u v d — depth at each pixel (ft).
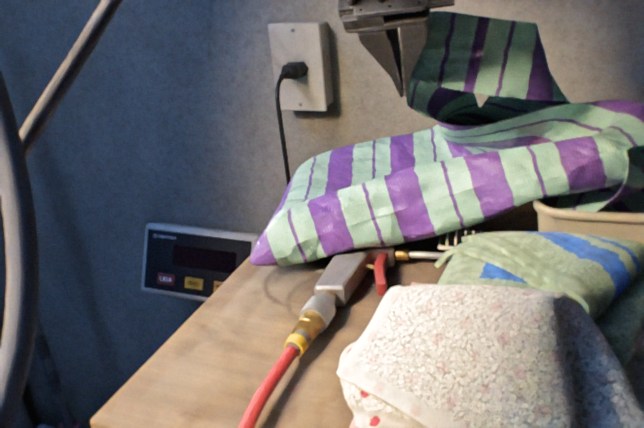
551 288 1.257
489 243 1.469
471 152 2.118
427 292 1.263
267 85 2.809
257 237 2.988
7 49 3.330
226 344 1.509
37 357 4.583
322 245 1.718
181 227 3.159
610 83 2.255
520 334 1.035
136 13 2.911
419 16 1.314
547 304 1.026
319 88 2.576
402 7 1.287
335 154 2.287
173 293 3.165
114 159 3.388
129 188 3.442
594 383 1.042
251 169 3.056
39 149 3.582
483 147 1.975
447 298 1.216
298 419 1.251
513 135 1.835
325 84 2.601
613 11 2.151
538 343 1.010
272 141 2.934
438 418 1.053
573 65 2.275
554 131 1.805
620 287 1.205
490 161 1.625
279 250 1.711
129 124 3.233
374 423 1.116
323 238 1.711
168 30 2.884
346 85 2.658
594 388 1.039
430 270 1.754
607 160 1.520
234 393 1.341
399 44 1.535
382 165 2.209
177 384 1.385
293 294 1.697
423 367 1.150
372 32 1.354
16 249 0.453
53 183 3.666
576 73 2.283
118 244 3.686
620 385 1.028
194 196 3.282
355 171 2.197
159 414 1.301
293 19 2.618
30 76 3.353
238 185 3.133
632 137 1.524
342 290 1.581
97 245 3.764
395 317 1.273
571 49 2.254
